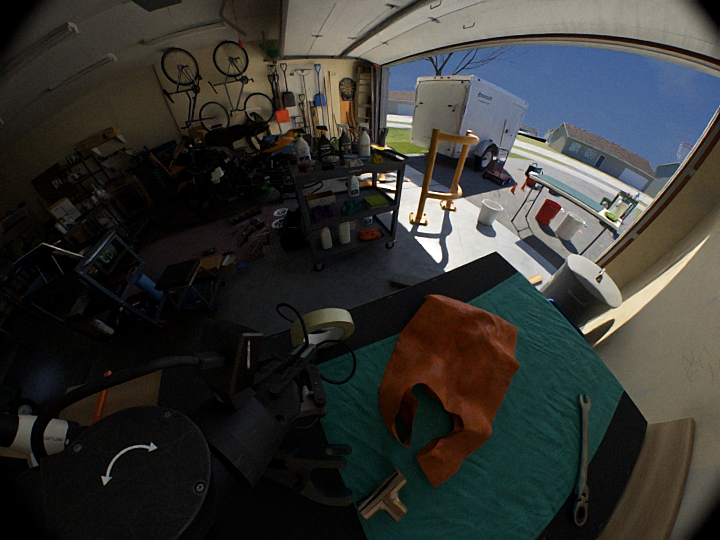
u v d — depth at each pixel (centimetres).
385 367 30.9
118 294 75.2
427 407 25.8
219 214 236.6
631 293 69.1
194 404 23.3
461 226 211.3
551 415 21.7
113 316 96.4
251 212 225.8
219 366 8.4
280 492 16.5
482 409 24.4
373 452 21.3
